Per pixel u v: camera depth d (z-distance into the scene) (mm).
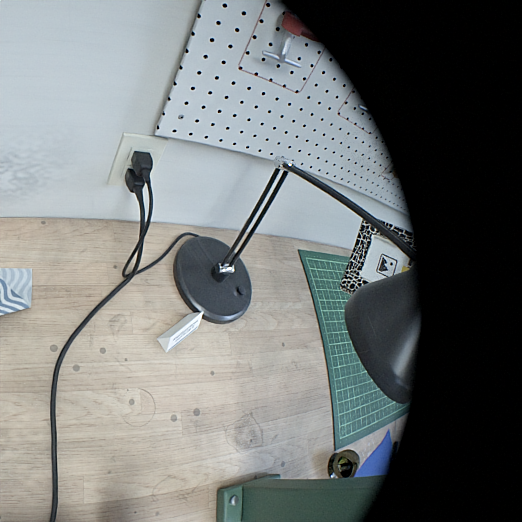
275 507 348
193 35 264
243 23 229
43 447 501
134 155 471
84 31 303
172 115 381
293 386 526
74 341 557
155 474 484
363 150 331
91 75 362
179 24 273
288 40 211
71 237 622
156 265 607
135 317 572
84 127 445
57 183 559
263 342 557
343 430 484
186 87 335
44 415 517
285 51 226
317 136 346
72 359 547
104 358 548
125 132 446
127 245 619
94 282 593
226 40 258
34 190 576
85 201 601
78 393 529
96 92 387
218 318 556
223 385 531
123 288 590
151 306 579
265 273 609
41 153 496
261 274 607
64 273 598
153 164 497
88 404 523
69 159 506
